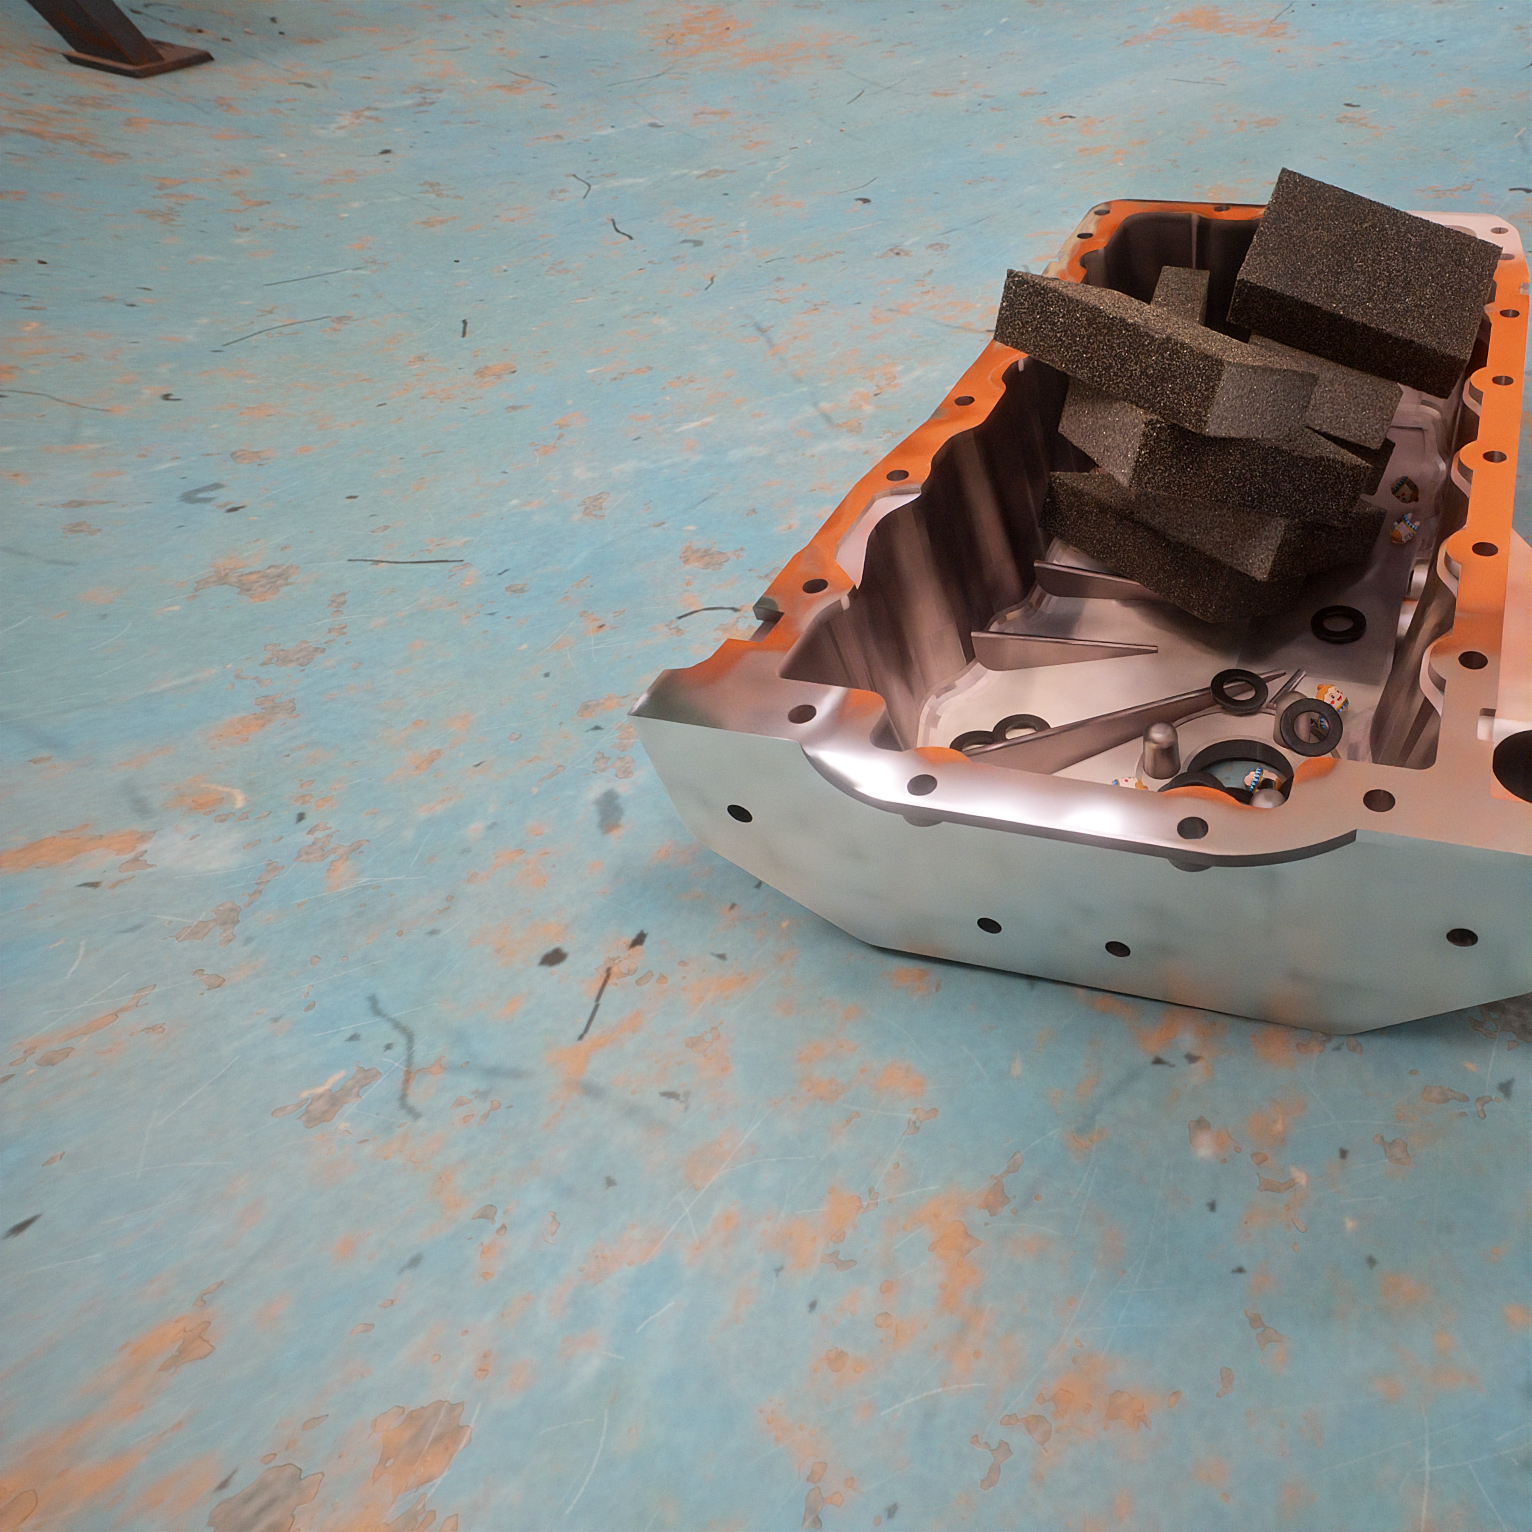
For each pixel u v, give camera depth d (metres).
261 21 1.379
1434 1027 0.363
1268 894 0.321
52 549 0.643
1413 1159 0.333
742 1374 0.310
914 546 0.424
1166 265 0.600
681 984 0.404
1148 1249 0.322
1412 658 0.393
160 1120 0.387
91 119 1.117
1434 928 0.313
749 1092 0.370
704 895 0.432
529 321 0.844
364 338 0.837
